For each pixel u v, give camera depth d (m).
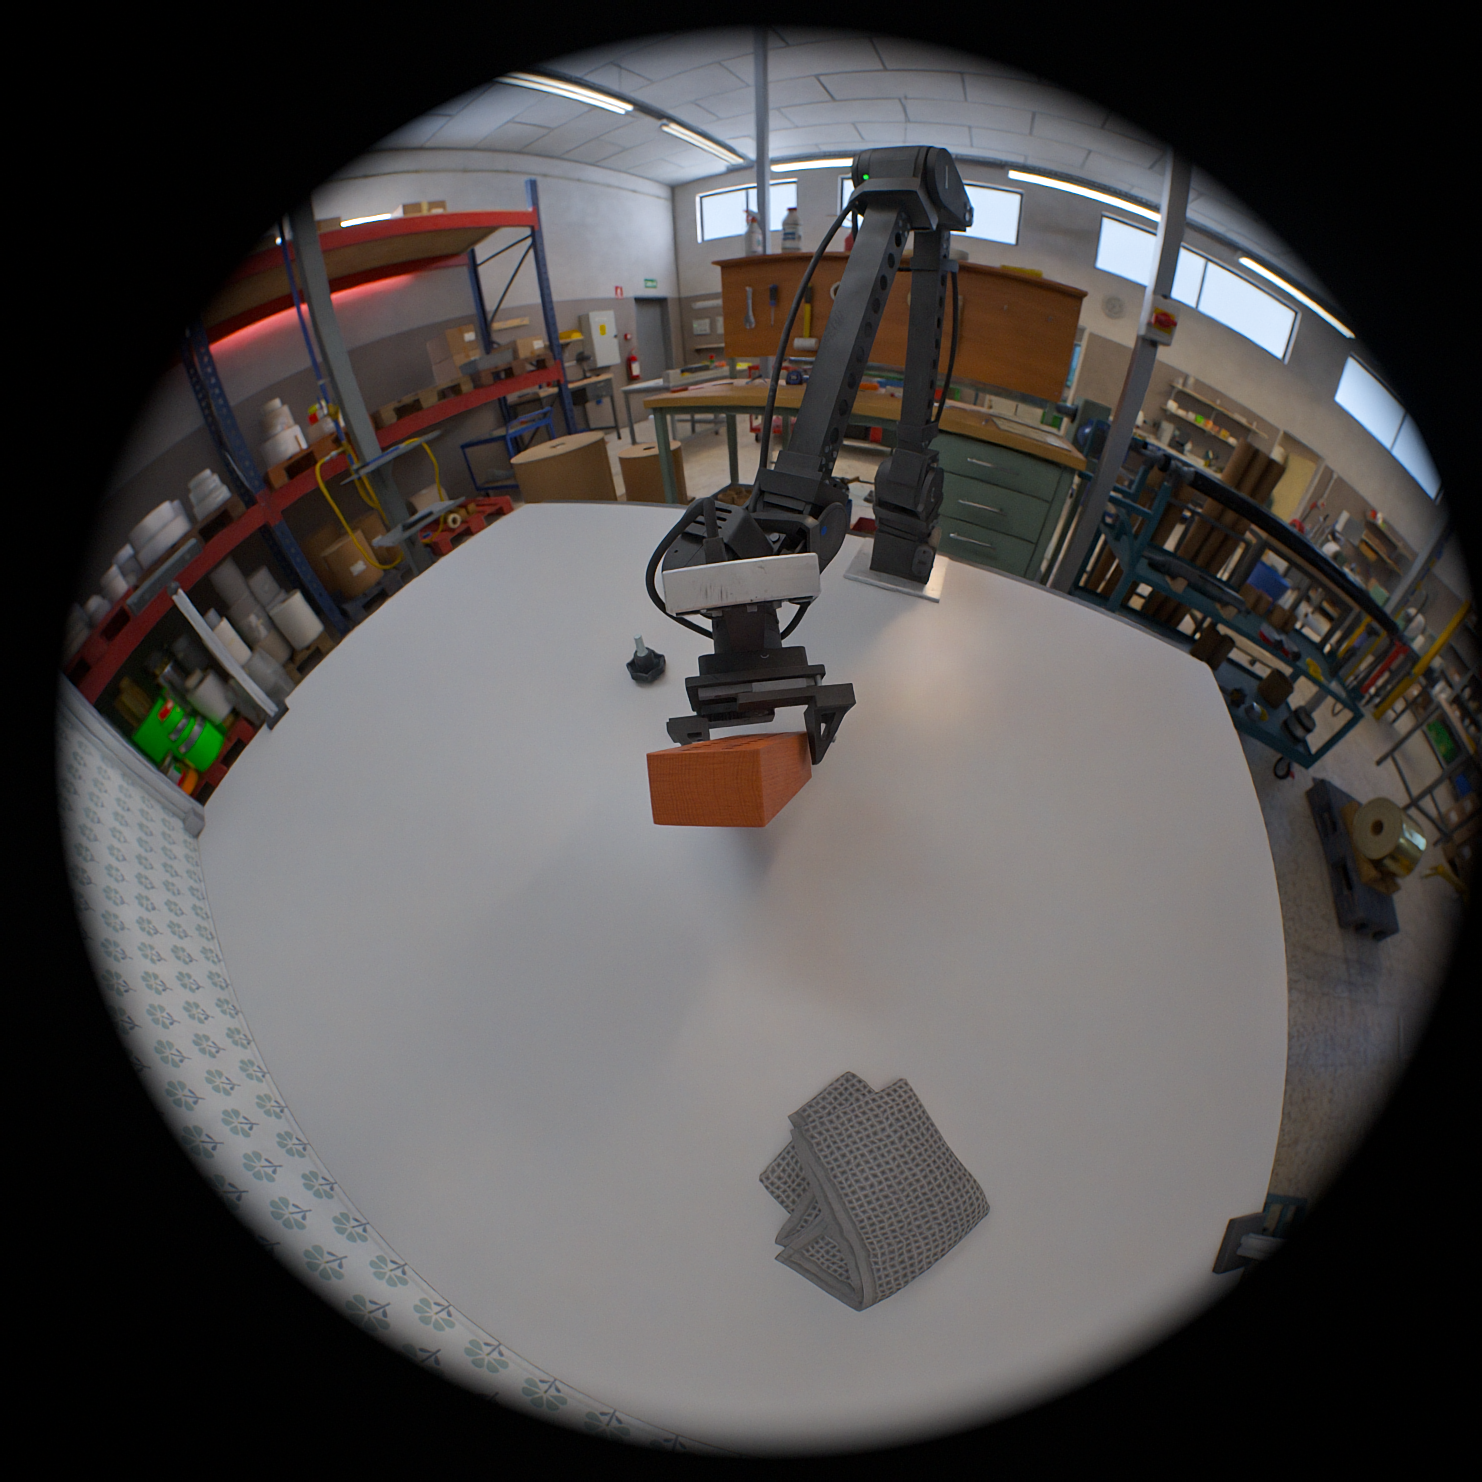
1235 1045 0.188
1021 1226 0.146
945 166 0.125
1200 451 3.046
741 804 0.209
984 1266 0.130
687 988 0.284
